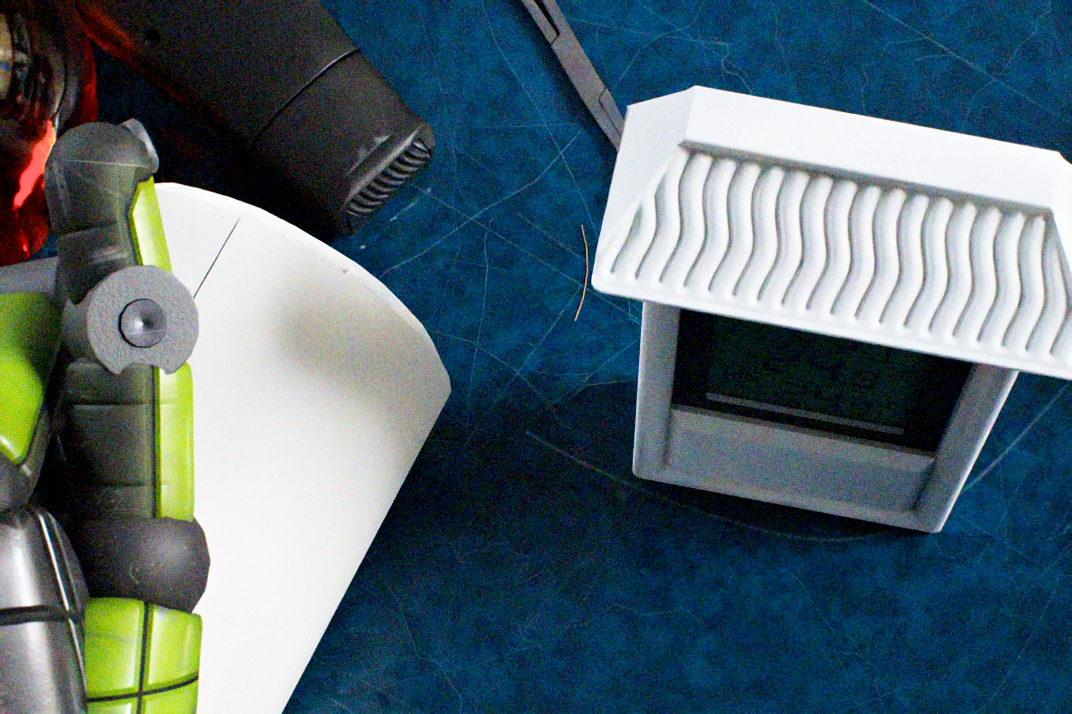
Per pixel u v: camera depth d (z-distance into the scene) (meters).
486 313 0.508
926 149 0.372
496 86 0.529
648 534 0.489
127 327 0.322
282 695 0.434
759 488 0.486
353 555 0.441
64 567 0.315
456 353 0.505
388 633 0.482
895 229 0.375
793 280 0.378
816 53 0.530
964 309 0.376
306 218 0.518
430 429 0.459
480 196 0.519
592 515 0.491
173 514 0.325
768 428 0.456
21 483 0.315
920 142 0.373
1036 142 0.521
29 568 0.306
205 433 0.414
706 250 0.379
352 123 0.499
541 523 0.491
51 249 0.516
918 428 0.443
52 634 0.307
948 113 0.524
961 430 0.429
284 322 0.423
